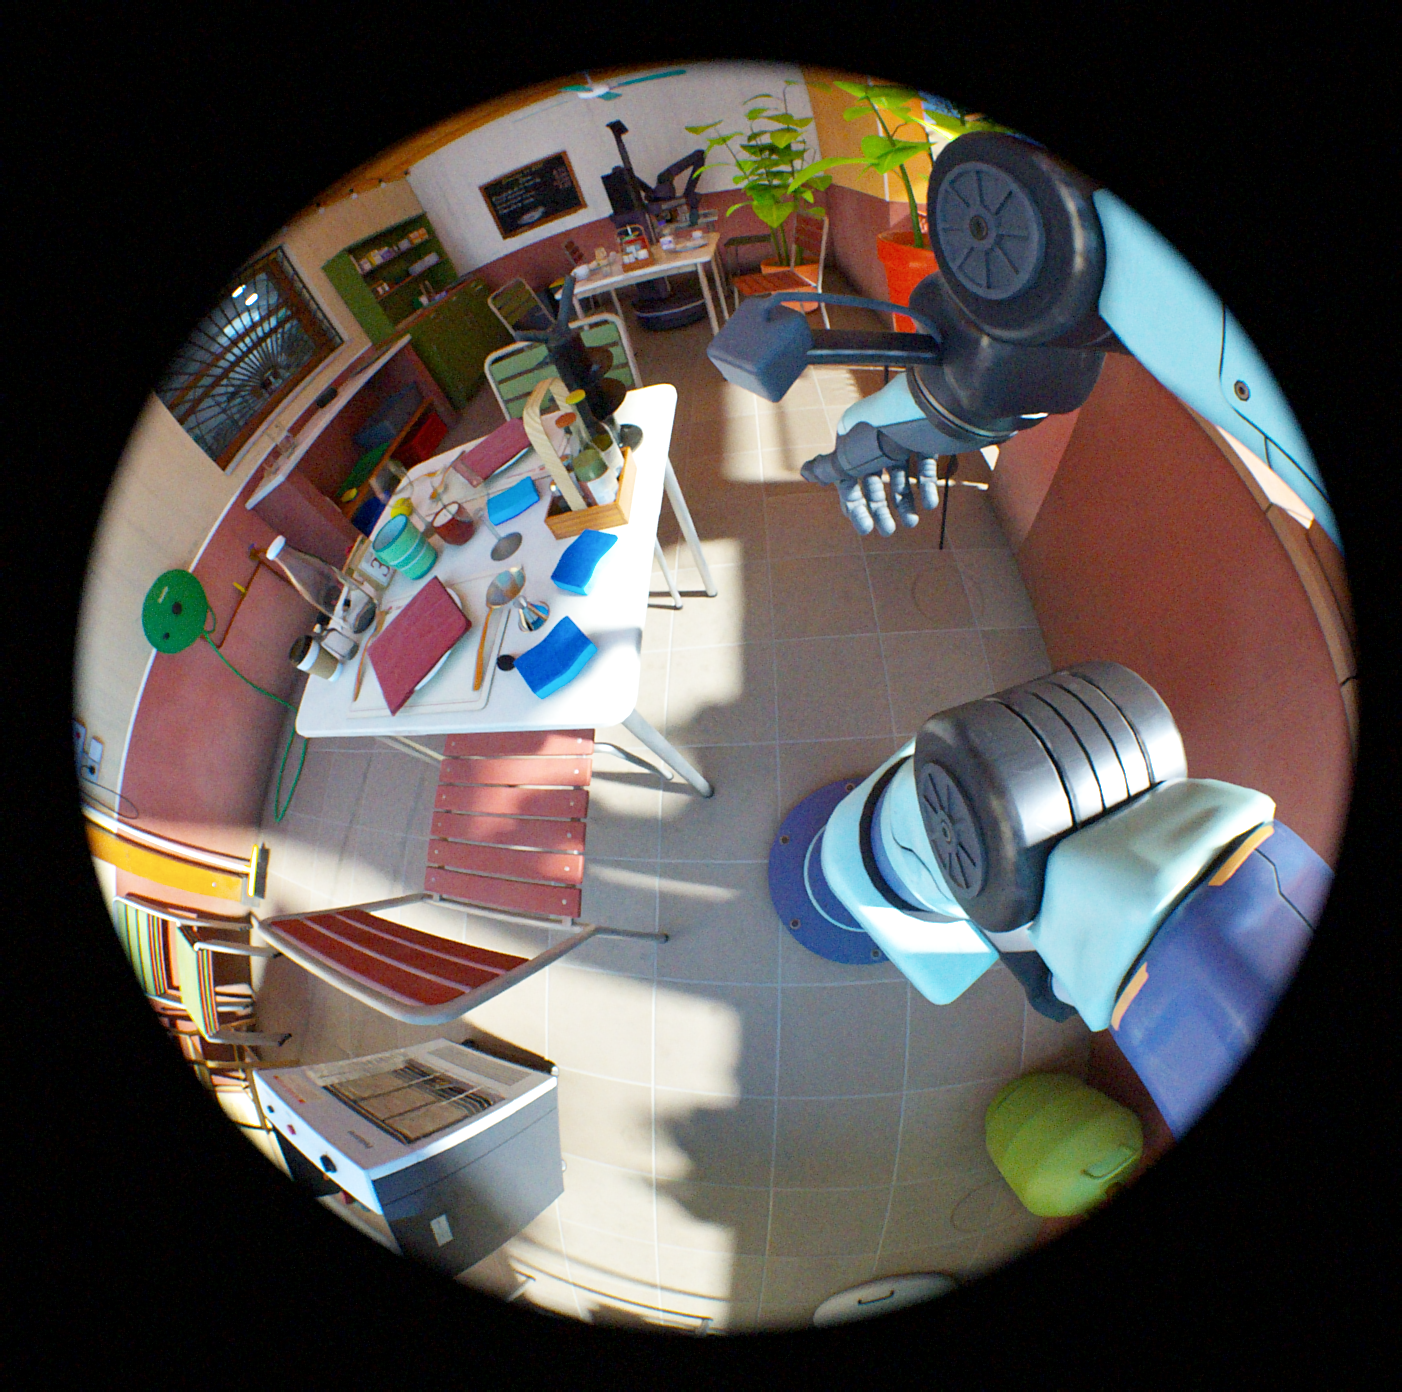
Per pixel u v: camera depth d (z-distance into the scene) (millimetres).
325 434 1912
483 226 2279
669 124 1560
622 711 538
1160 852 91
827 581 1432
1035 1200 320
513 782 856
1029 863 140
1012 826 144
